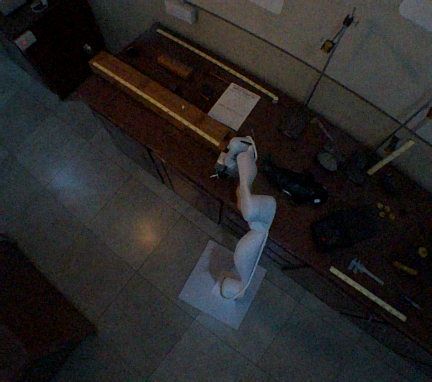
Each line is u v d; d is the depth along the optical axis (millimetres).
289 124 1573
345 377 1910
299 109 1634
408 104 1159
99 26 2435
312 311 2076
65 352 1712
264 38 1413
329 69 1310
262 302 2097
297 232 1394
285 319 2056
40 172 2415
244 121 1598
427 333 1228
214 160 1515
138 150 1846
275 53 1455
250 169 990
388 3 880
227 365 1942
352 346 1986
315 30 1179
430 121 1143
